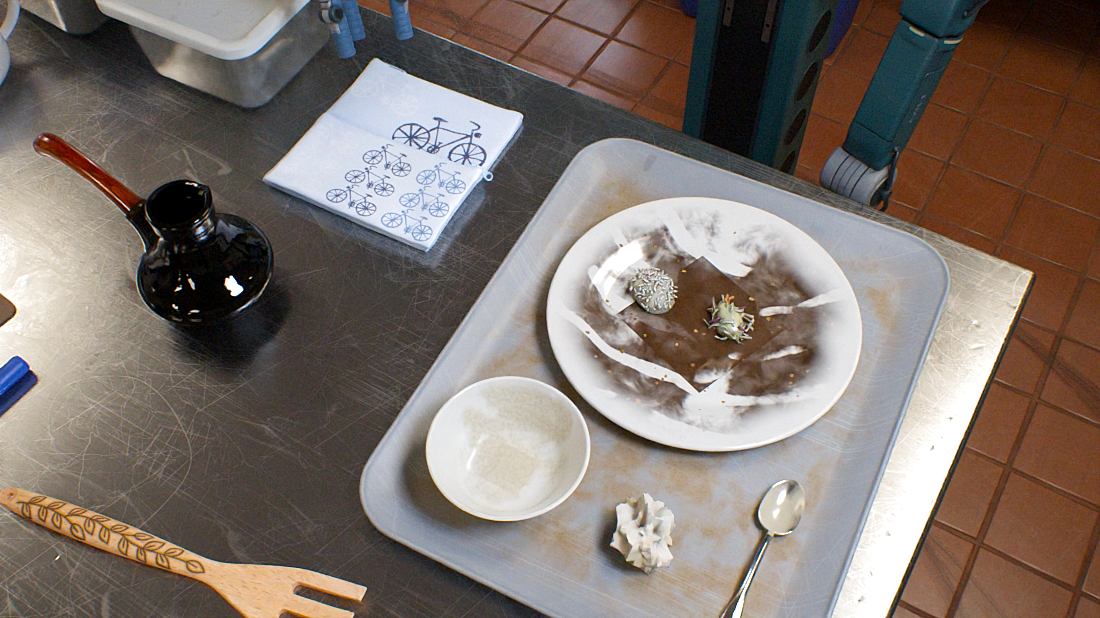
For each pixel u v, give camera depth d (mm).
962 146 2266
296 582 771
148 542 785
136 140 1052
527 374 876
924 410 851
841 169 1293
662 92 2387
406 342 901
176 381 883
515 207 989
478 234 970
